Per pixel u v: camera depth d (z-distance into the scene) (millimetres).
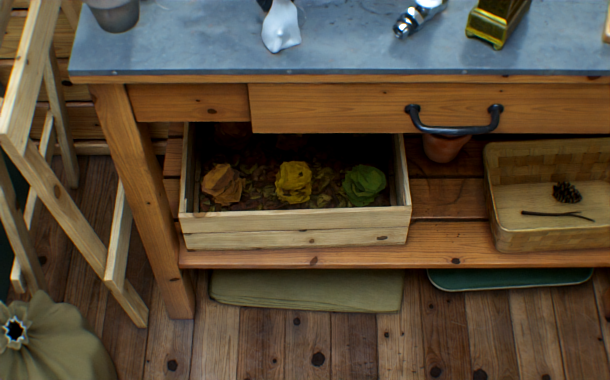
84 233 1346
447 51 991
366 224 1409
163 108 1082
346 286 1677
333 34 1007
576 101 1038
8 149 1085
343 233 1432
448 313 1664
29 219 1487
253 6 1034
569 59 984
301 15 1025
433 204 1527
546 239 1414
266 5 1010
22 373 1228
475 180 1557
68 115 1776
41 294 1367
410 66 977
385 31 1009
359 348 1622
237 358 1613
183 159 1432
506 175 1528
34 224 1514
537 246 1449
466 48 994
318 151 1533
